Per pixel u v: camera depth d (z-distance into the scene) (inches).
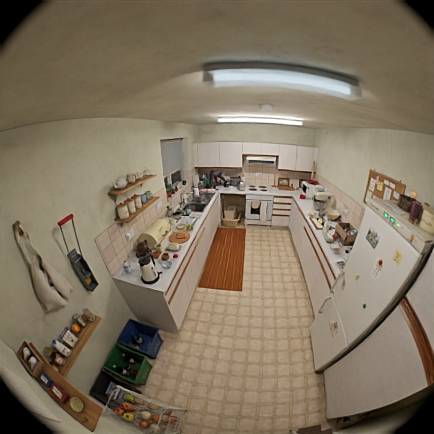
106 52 10.22
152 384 42.10
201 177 169.82
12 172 17.17
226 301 87.71
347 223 78.02
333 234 75.92
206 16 8.09
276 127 139.09
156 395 37.60
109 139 51.20
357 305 34.38
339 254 65.56
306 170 139.30
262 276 104.50
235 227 162.78
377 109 26.43
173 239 80.13
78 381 23.00
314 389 36.91
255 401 37.25
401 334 16.23
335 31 7.18
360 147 67.79
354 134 71.60
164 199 101.03
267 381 45.27
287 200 141.49
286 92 33.54
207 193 140.38
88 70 12.40
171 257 68.99
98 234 50.31
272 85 21.36
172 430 21.94
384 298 24.35
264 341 63.97
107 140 50.28
